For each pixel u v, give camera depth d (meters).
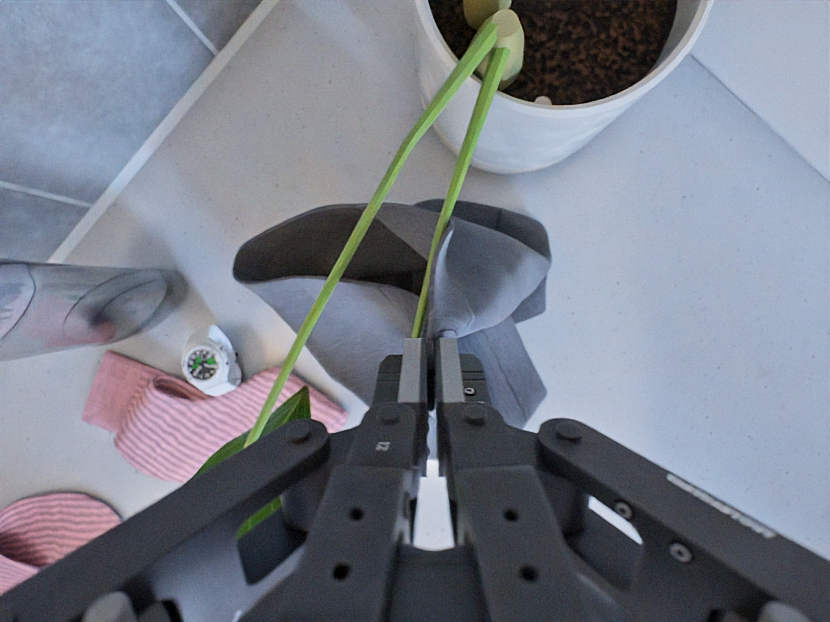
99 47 0.251
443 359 0.118
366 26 0.329
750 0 0.264
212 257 0.339
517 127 0.220
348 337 0.303
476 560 0.058
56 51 0.234
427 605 0.057
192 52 0.307
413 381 0.108
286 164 0.335
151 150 0.337
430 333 0.130
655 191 0.326
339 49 0.330
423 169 0.331
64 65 0.243
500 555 0.056
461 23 0.222
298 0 0.330
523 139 0.235
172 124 0.335
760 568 0.059
